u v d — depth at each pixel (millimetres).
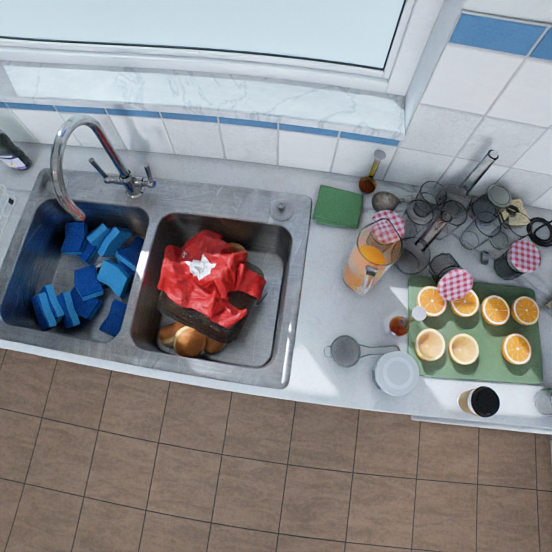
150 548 1487
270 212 982
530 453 1632
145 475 1584
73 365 1732
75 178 1017
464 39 589
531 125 741
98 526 1508
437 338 857
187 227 1060
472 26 564
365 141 890
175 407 1684
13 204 964
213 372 855
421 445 1645
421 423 1677
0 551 1465
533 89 654
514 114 719
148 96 854
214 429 1657
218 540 1505
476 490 1580
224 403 1695
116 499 1546
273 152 982
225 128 913
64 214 1074
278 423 1671
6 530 1491
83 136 1004
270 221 980
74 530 1499
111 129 962
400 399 844
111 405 1678
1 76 878
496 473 1604
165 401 1691
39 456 1592
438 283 843
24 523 1501
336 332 892
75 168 1031
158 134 965
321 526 1531
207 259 931
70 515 1518
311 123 838
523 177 902
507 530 1526
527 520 1540
